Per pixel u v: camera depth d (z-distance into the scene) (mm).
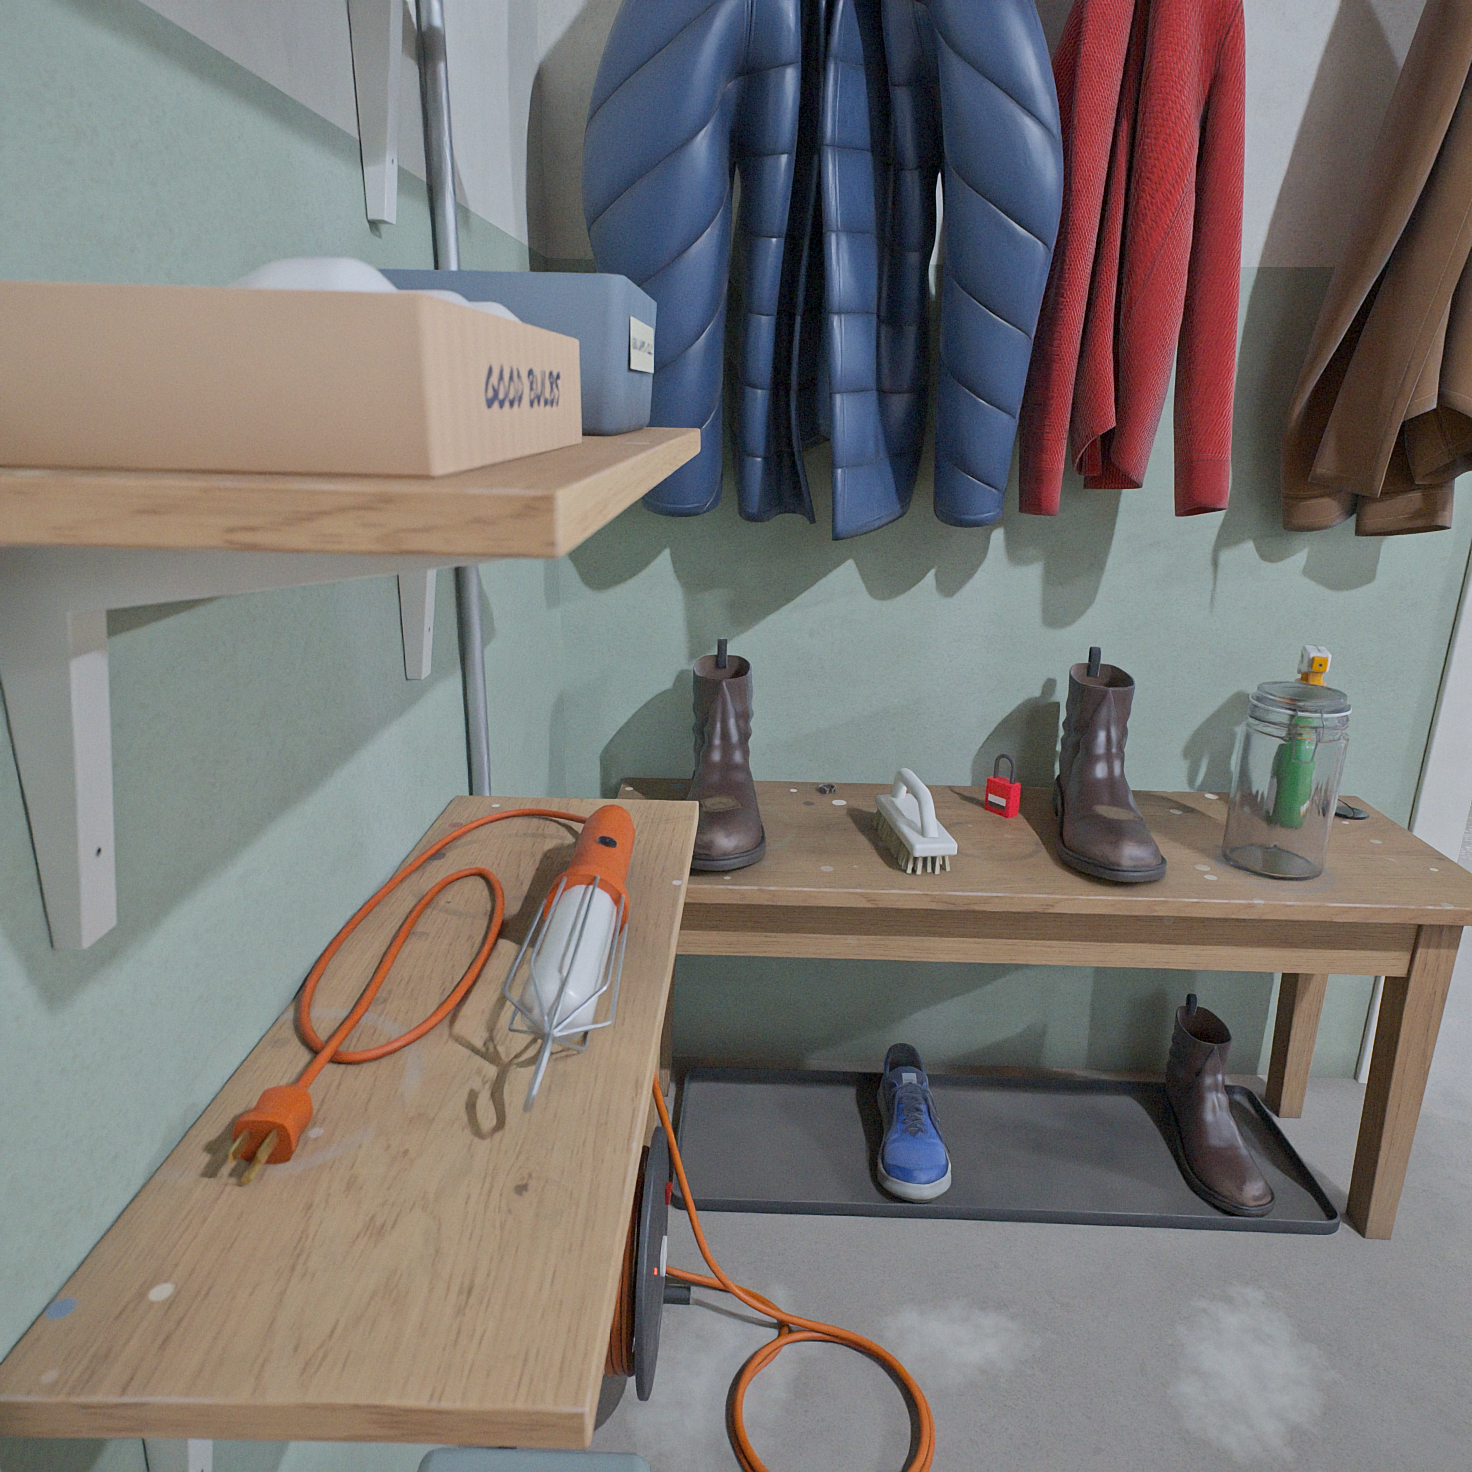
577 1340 410
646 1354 947
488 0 1023
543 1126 527
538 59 1238
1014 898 1150
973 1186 1374
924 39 1073
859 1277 1234
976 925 1206
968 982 1587
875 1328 1168
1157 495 1371
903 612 1424
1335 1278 1252
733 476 1376
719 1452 1031
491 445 369
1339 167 1256
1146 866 1159
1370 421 1178
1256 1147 1459
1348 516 1329
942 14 1023
